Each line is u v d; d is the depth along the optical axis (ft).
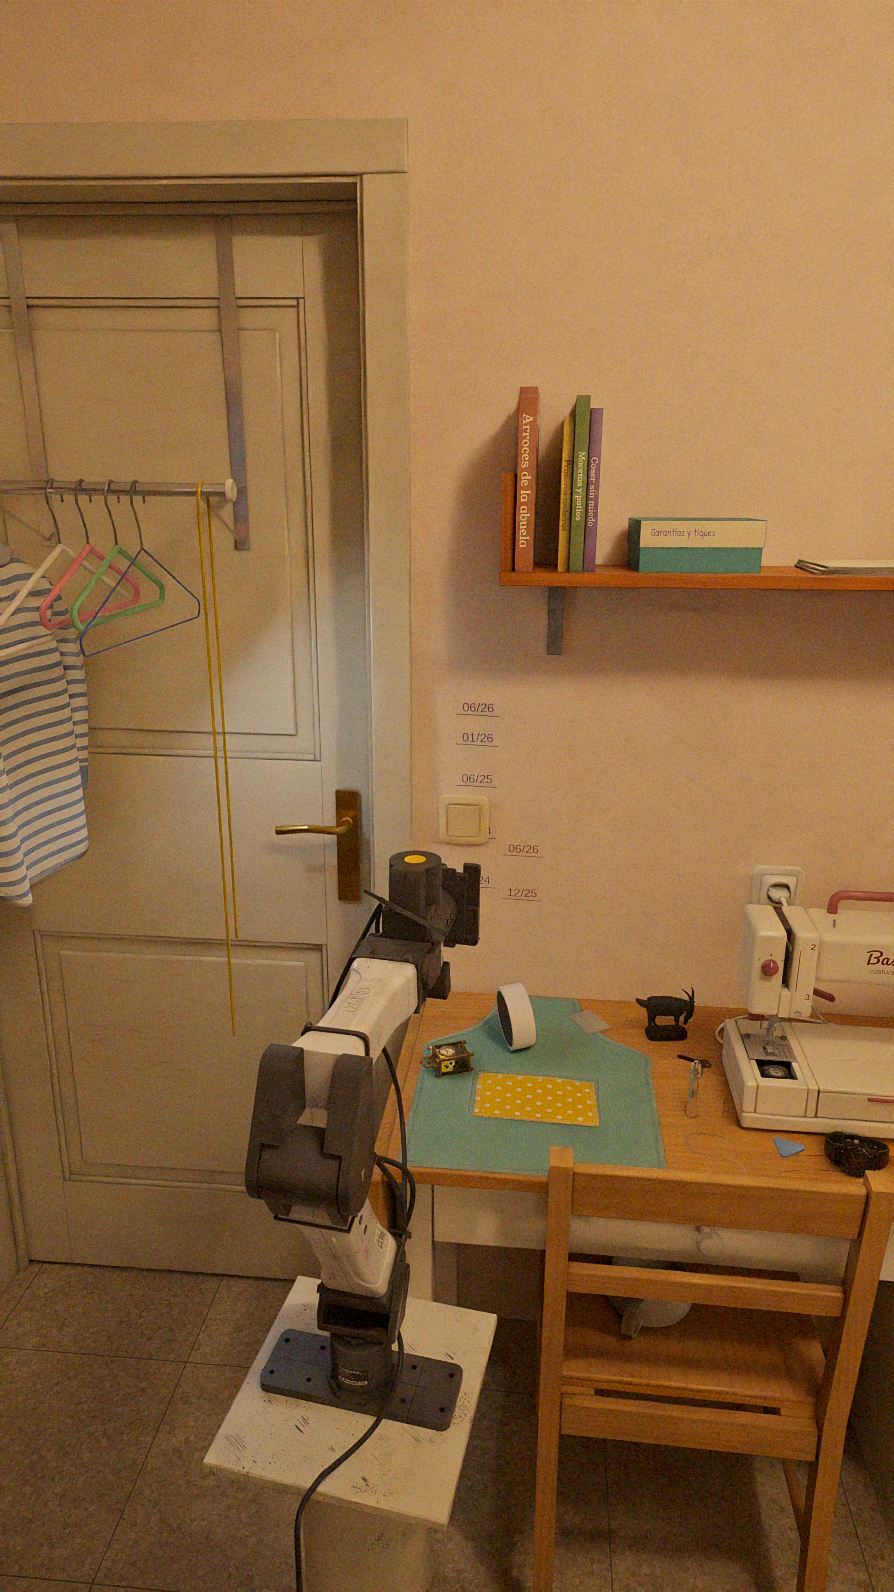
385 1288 3.169
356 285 5.069
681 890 5.474
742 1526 5.464
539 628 5.125
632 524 4.706
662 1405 4.495
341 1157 2.611
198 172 4.630
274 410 5.304
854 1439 5.960
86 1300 6.897
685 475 4.836
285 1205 2.710
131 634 5.752
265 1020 6.432
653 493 4.875
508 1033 5.152
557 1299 4.212
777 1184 3.882
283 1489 3.064
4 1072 6.738
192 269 5.128
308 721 5.824
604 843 5.438
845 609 4.946
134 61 4.562
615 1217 4.029
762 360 4.655
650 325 4.658
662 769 5.281
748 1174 4.273
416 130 4.524
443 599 5.131
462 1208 4.420
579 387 4.767
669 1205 3.972
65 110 4.649
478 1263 6.363
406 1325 3.609
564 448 4.389
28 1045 6.654
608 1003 5.660
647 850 5.425
